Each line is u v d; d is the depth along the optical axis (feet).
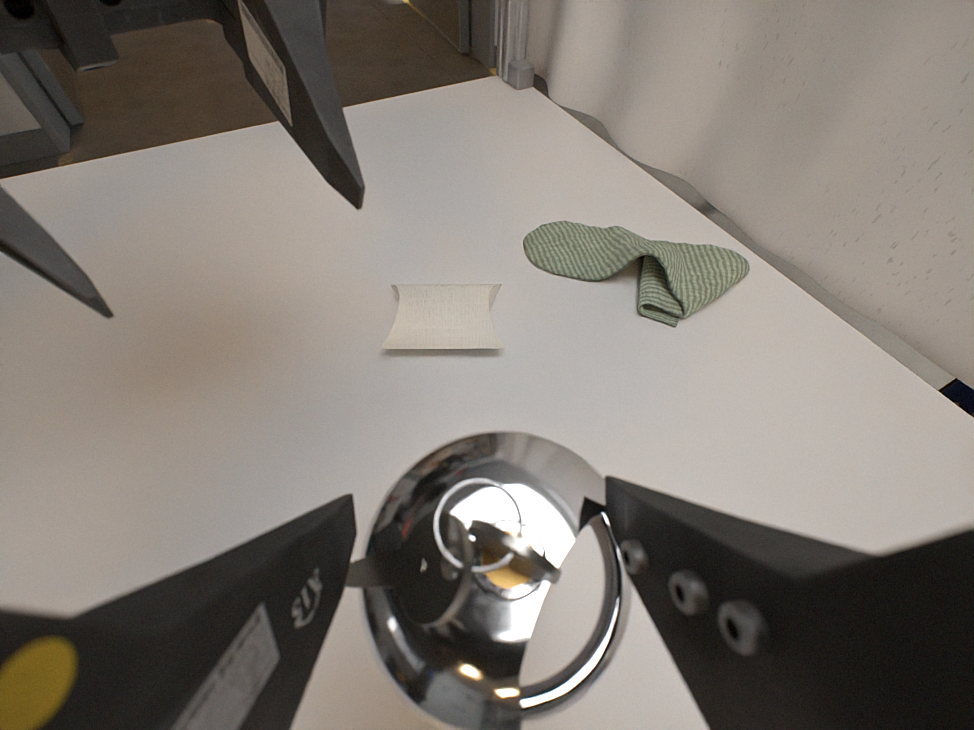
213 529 0.918
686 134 1.602
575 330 1.250
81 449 1.016
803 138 1.252
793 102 1.252
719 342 1.233
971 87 0.949
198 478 0.981
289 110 0.455
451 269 1.388
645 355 1.202
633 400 1.118
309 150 0.458
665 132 1.640
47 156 6.070
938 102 1.002
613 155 1.797
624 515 0.314
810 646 0.170
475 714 0.297
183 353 1.180
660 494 0.298
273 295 1.310
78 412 1.072
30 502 0.944
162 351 1.183
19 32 0.399
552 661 0.794
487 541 0.294
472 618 0.310
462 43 8.143
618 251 1.359
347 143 0.407
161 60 7.954
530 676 0.781
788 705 0.183
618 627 0.340
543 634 0.818
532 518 0.343
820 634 0.165
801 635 0.174
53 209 1.532
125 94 7.169
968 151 0.985
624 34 1.673
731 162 1.484
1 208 0.296
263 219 1.519
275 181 1.652
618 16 1.678
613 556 0.365
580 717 0.749
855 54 1.084
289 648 0.246
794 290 1.358
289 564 0.249
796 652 0.177
